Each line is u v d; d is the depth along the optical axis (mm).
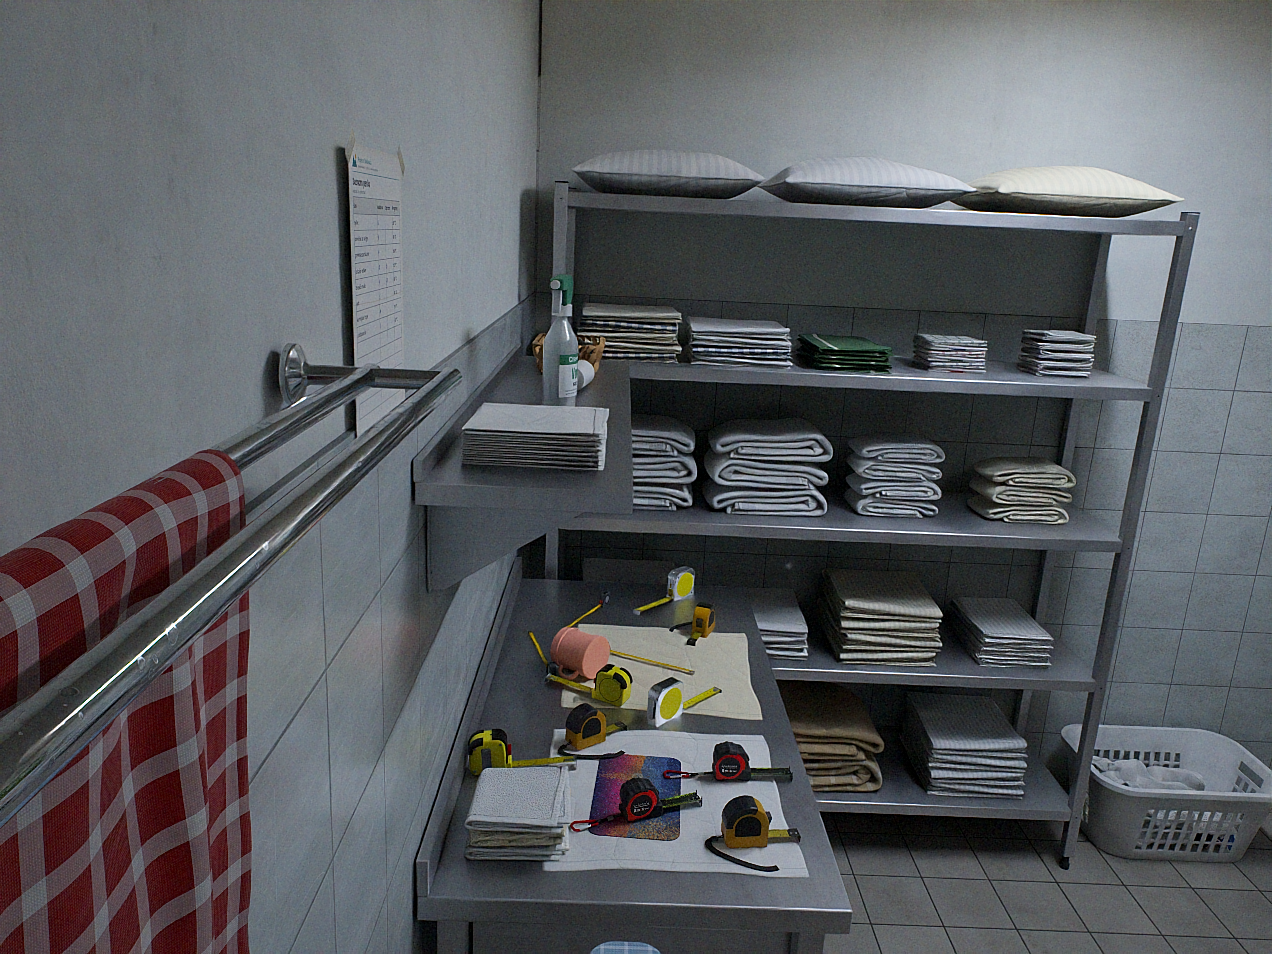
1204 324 2871
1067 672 2727
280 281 729
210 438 616
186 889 413
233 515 451
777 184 2486
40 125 426
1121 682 3181
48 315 437
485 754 1610
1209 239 2814
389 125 1040
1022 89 2699
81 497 470
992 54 2674
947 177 2376
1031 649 2736
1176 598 3104
